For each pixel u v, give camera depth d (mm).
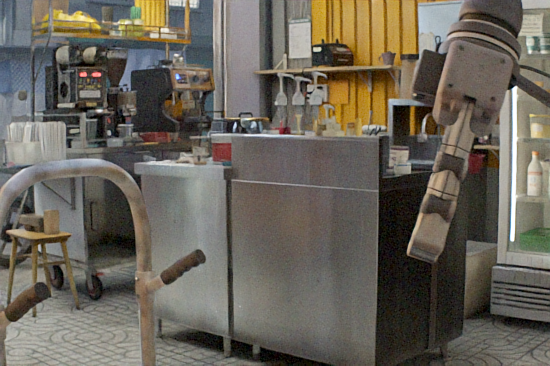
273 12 5819
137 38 4981
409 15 5025
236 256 3337
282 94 3172
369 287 2881
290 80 5803
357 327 2933
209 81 5112
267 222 3200
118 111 4809
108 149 4448
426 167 3187
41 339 3685
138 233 1577
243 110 5689
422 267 3104
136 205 1559
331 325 3018
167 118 4907
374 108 5312
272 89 5893
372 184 2838
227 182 3335
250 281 3293
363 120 5383
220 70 5558
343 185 2927
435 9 4588
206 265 3454
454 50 577
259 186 3213
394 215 2918
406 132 5046
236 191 3304
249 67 5704
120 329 3901
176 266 1524
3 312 1262
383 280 2893
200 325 3517
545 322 3878
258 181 3217
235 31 5570
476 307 4088
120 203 4556
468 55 574
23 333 3778
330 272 3001
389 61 5023
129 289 4812
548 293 3668
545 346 3466
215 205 3383
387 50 5196
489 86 567
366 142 2840
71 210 4465
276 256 3182
